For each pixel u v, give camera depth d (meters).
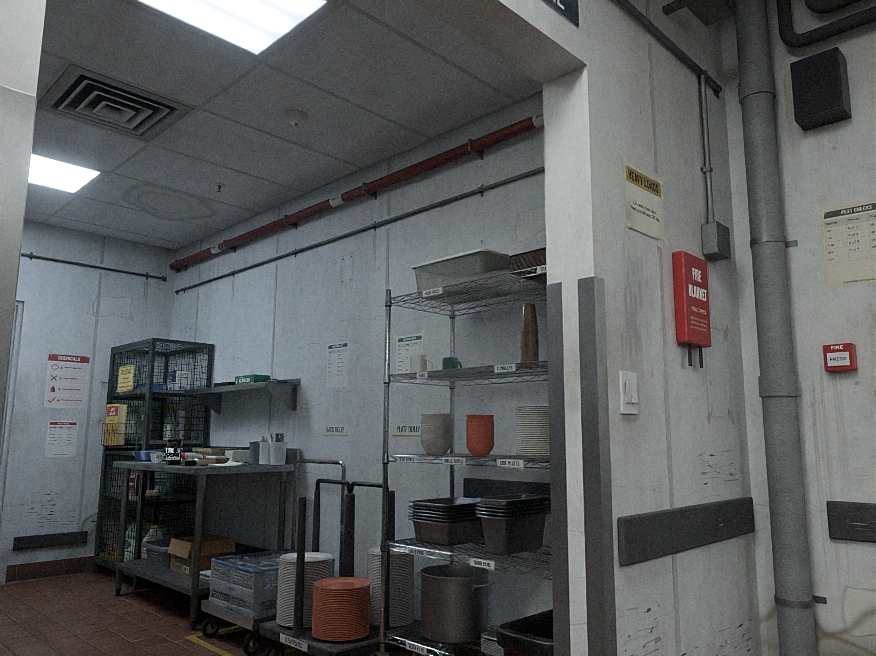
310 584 3.129
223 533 4.897
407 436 3.632
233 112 3.468
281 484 4.239
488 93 3.263
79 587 4.781
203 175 4.310
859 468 2.140
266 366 4.742
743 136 2.423
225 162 4.104
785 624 2.126
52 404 5.214
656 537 1.799
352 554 3.251
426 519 2.888
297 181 4.405
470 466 3.295
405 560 3.183
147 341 5.027
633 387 1.812
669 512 1.867
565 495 1.735
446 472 3.403
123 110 3.448
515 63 1.841
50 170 4.245
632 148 1.988
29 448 5.073
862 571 2.103
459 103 3.363
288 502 4.359
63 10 2.640
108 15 2.670
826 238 2.284
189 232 5.526
